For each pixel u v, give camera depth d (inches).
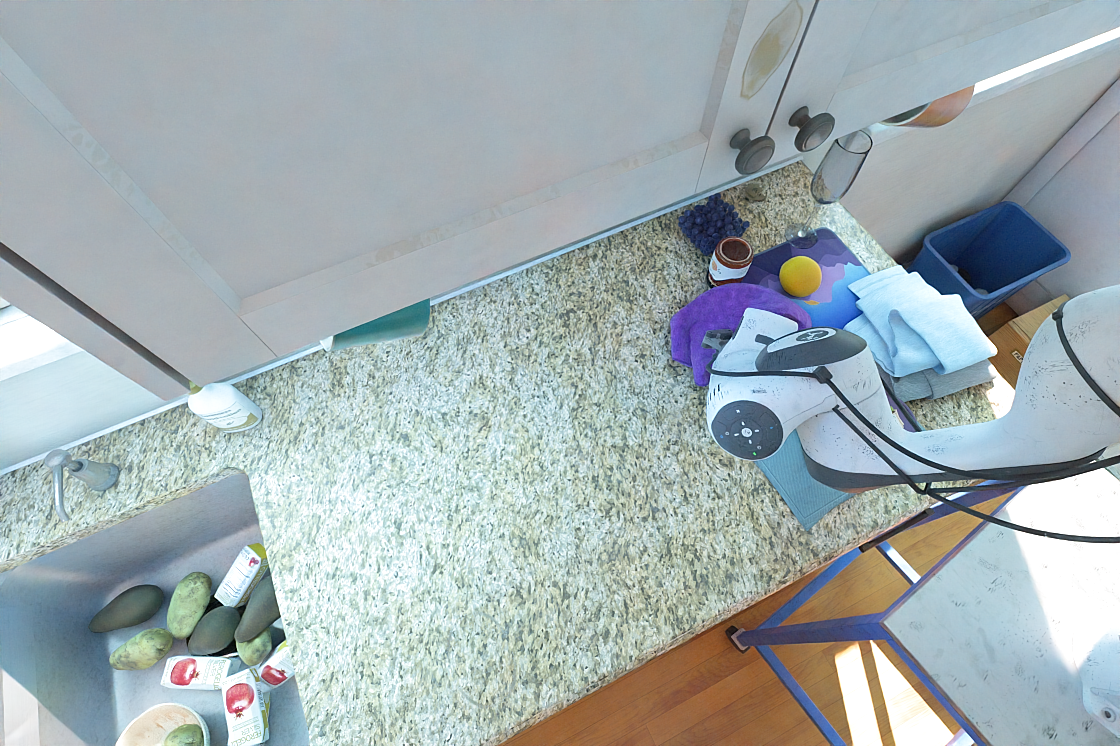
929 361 34.06
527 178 15.48
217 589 39.66
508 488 33.18
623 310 38.45
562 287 39.36
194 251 12.75
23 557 32.43
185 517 36.93
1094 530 33.41
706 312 36.89
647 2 12.63
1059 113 59.31
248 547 38.16
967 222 69.21
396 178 13.57
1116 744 28.77
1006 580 32.28
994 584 32.20
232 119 10.79
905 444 22.77
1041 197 69.83
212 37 9.55
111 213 10.99
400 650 29.50
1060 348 16.52
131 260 12.00
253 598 35.62
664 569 31.05
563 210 16.85
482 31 11.52
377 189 13.59
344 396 35.97
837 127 19.62
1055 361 16.62
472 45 11.67
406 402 35.71
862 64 17.79
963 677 30.19
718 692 59.73
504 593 30.64
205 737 33.68
